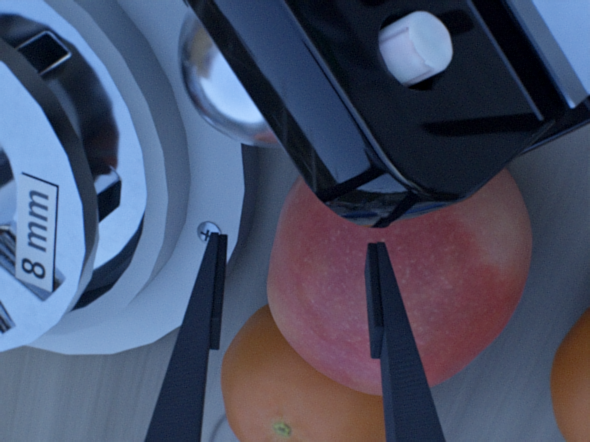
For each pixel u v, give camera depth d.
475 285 0.366
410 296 0.361
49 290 0.431
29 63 0.416
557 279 0.425
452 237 0.363
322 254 0.369
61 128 0.404
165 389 0.238
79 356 0.529
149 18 0.427
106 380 0.529
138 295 0.482
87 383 0.535
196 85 0.360
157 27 0.428
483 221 0.368
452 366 0.382
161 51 0.431
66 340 0.510
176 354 0.248
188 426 0.230
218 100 0.357
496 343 0.445
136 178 0.447
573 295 0.425
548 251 0.421
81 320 0.477
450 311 0.365
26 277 0.432
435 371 0.379
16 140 0.409
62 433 0.555
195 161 0.445
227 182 0.445
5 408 0.563
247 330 0.441
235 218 0.451
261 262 0.470
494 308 0.374
